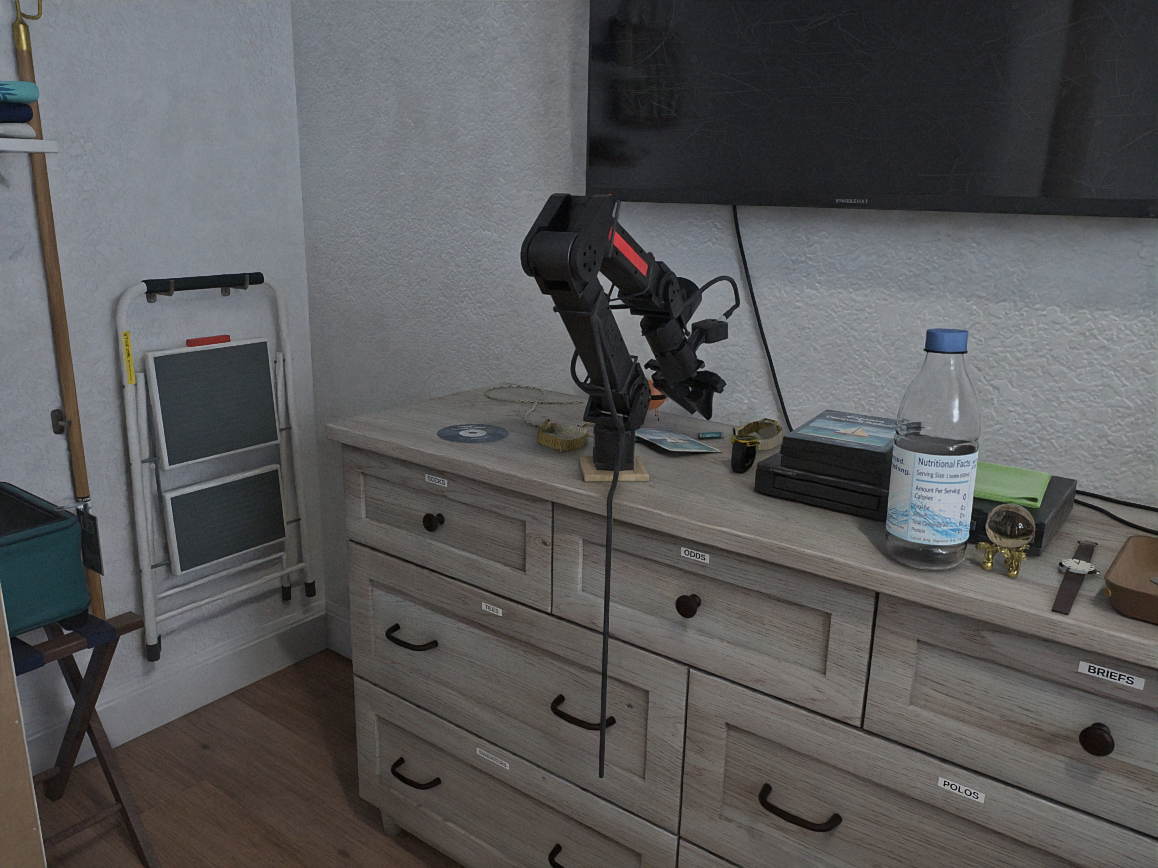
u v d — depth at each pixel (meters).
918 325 1.399
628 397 1.278
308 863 1.739
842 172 1.315
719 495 1.239
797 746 1.147
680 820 1.301
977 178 1.209
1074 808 0.962
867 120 1.279
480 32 1.796
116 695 2.066
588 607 1.315
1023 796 0.985
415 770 1.666
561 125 1.724
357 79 2.032
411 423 1.577
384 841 1.801
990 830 1.023
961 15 1.181
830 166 1.324
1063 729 0.952
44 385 1.831
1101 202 1.130
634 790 1.333
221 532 2.113
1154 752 0.903
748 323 1.572
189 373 1.990
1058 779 0.959
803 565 1.062
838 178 1.320
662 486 1.272
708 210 1.575
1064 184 1.149
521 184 1.811
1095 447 1.285
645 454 1.422
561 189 1.755
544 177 1.773
